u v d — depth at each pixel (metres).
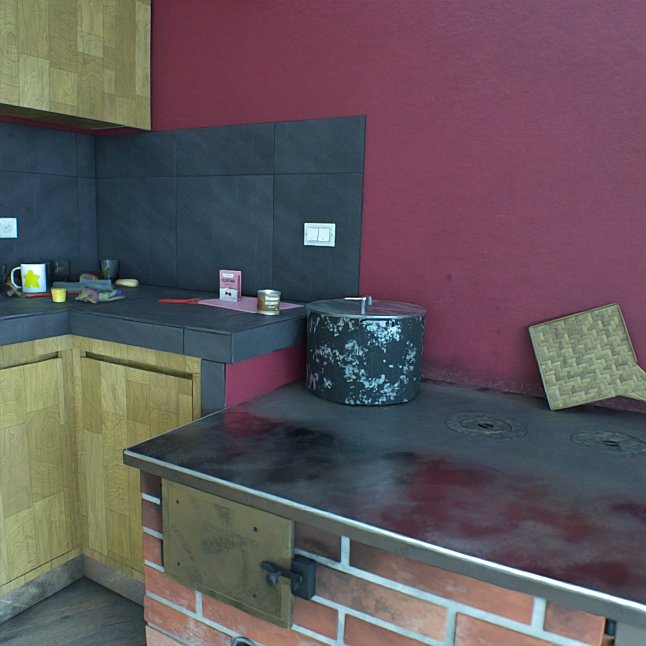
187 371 1.609
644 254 1.473
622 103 1.455
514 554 0.839
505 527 0.916
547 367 1.563
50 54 1.860
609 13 1.443
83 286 2.229
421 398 1.595
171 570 1.161
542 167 1.574
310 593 0.994
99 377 1.741
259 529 1.029
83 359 1.769
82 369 1.777
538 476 1.110
